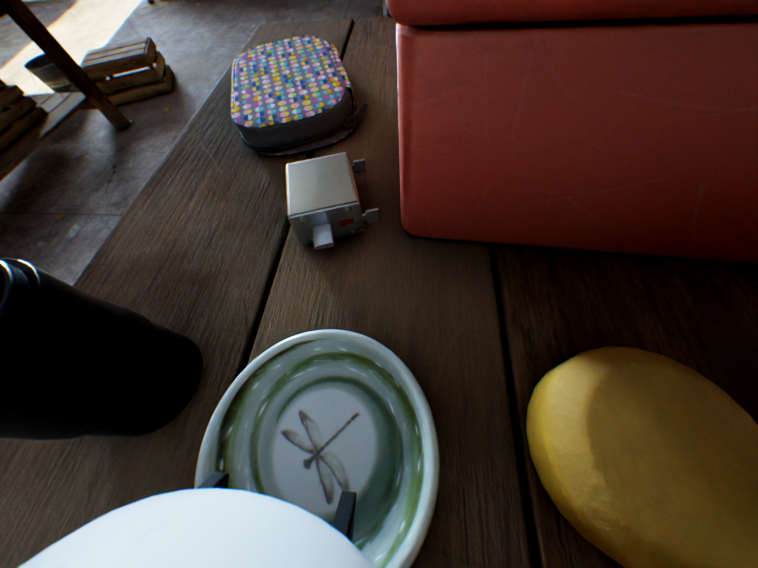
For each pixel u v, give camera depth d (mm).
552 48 89
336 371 140
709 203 128
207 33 2692
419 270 177
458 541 112
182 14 3024
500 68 96
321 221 179
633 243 158
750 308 150
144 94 2097
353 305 169
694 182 121
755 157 108
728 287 156
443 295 167
